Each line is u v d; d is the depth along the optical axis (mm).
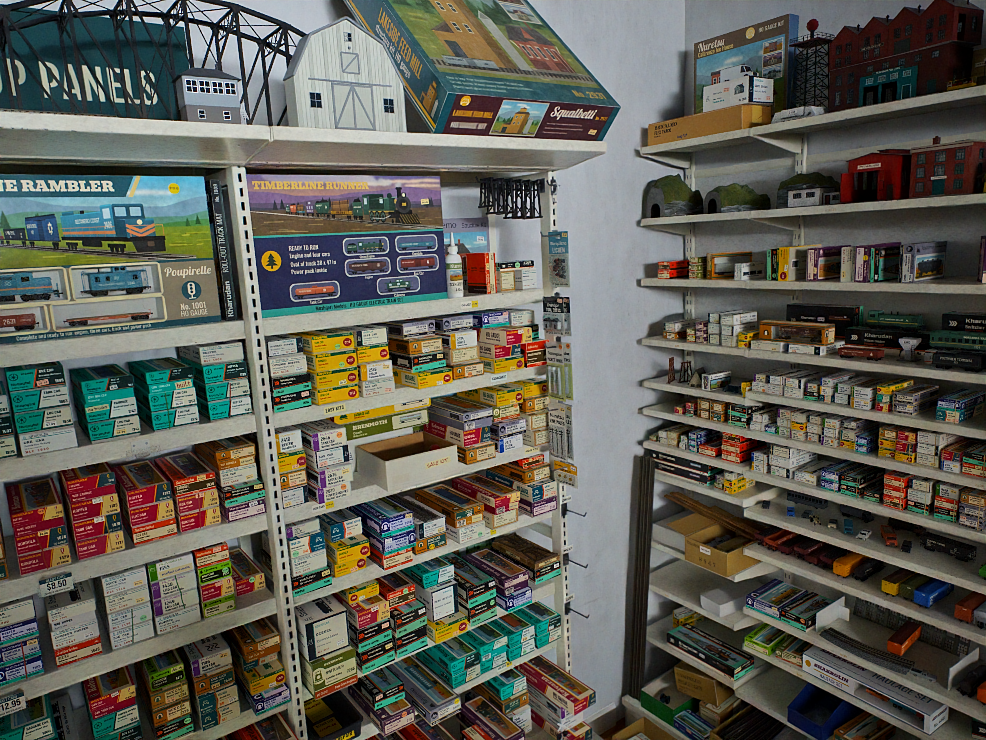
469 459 1783
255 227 1456
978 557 1876
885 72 1798
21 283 1267
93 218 1310
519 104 1454
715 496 2347
